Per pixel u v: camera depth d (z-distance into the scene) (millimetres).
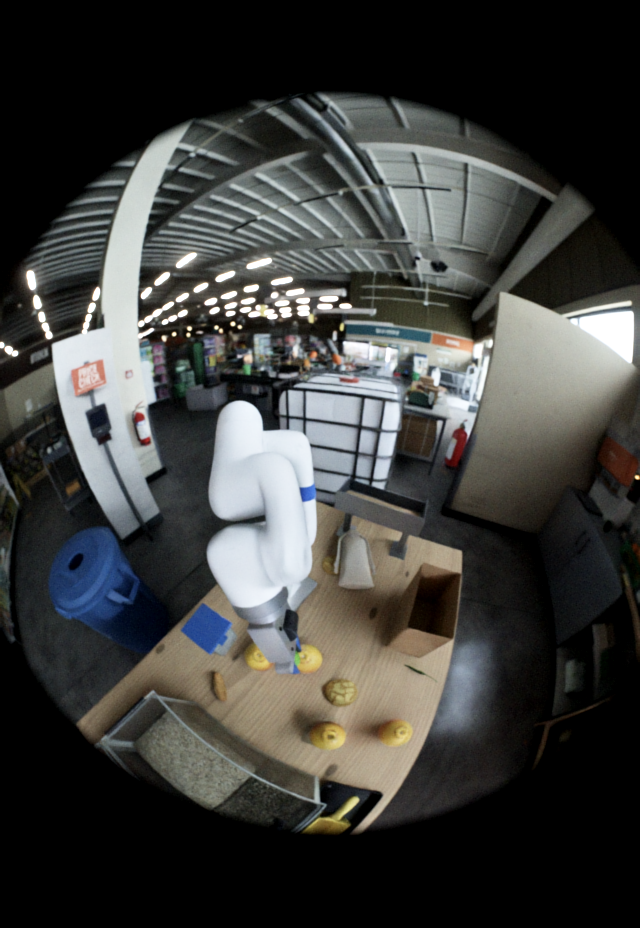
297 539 215
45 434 2392
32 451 1448
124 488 1207
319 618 525
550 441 1267
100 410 879
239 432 291
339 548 722
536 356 1078
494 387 1382
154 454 2221
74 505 1410
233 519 262
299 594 577
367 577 608
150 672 265
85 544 595
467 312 9539
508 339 1152
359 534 784
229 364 5222
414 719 253
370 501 637
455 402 7466
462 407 6840
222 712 245
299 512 242
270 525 214
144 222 737
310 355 3724
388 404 1457
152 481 2261
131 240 781
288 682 355
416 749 172
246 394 4541
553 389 1097
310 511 444
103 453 1078
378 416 1466
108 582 534
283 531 211
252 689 322
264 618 210
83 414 851
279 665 206
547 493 1427
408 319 11483
